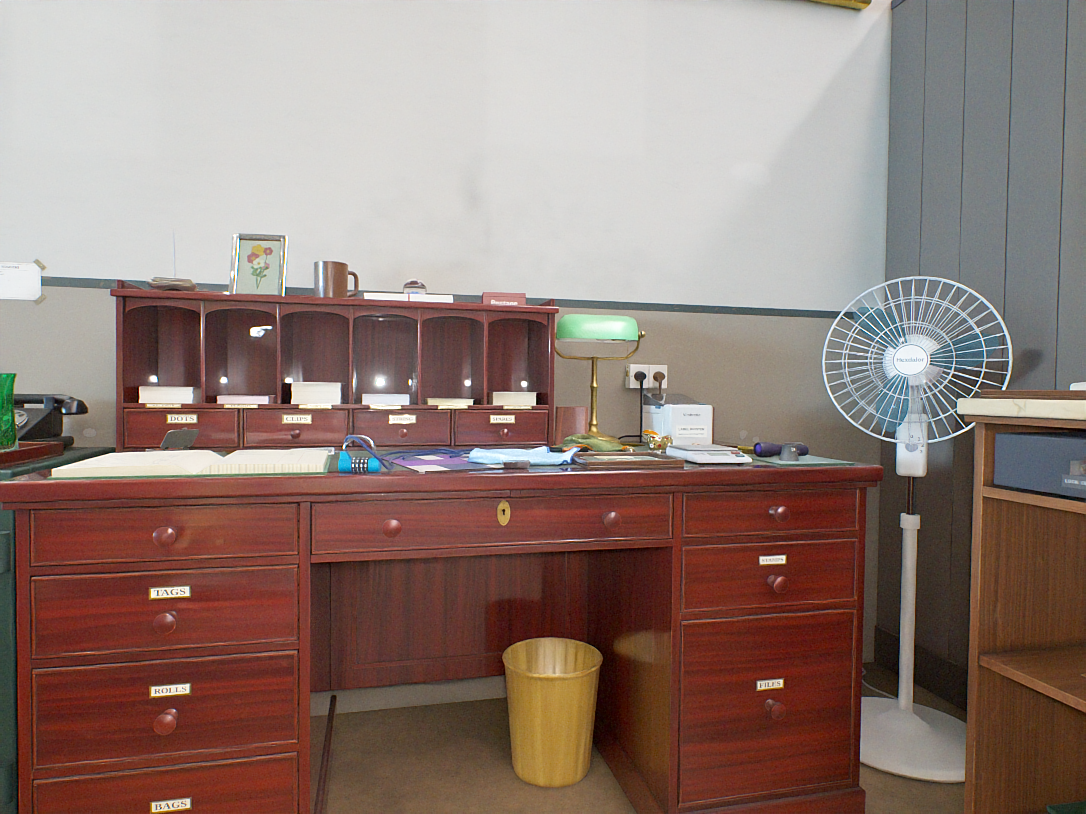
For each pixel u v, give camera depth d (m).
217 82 1.790
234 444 1.529
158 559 1.099
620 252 2.066
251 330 1.755
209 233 1.796
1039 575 1.294
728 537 1.343
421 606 1.738
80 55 1.714
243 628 1.136
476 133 1.953
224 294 1.506
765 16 2.156
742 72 2.143
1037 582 1.293
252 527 1.135
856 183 2.251
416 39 1.906
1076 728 1.327
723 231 2.144
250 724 1.144
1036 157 1.762
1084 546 1.318
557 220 2.017
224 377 1.707
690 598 1.327
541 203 2.004
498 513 1.231
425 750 1.720
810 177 2.210
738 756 1.362
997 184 1.872
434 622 1.747
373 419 1.598
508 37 1.966
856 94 2.241
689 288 2.122
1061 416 1.087
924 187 2.122
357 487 1.149
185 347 1.720
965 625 1.967
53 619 1.070
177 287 1.580
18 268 1.695
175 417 1.498
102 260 1.739
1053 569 1.301
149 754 1.108
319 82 1.849
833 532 1.399
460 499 1.212
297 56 1.834
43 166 1.702
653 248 2.090
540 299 2.010
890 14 2.262
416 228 1.921
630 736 1.528
